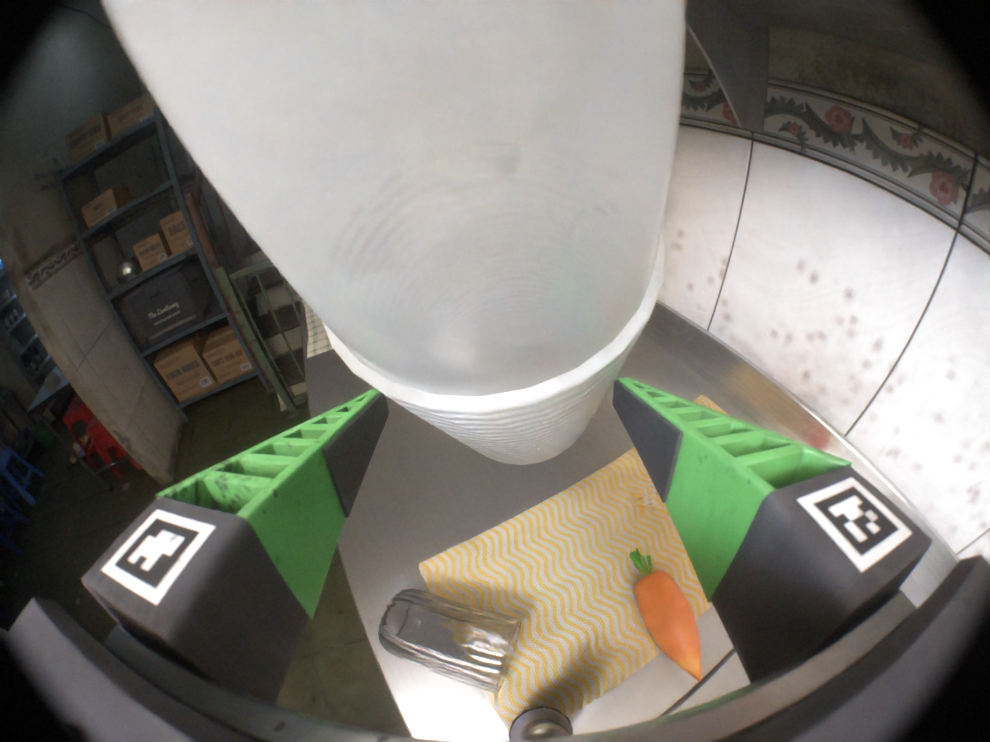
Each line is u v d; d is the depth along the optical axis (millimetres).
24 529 723
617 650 218
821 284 261
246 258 2572
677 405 80
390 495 361
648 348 524
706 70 263
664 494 68
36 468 1152
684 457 62
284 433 70
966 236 85
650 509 317
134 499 1157
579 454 387
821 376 289
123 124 710
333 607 920
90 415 1182
